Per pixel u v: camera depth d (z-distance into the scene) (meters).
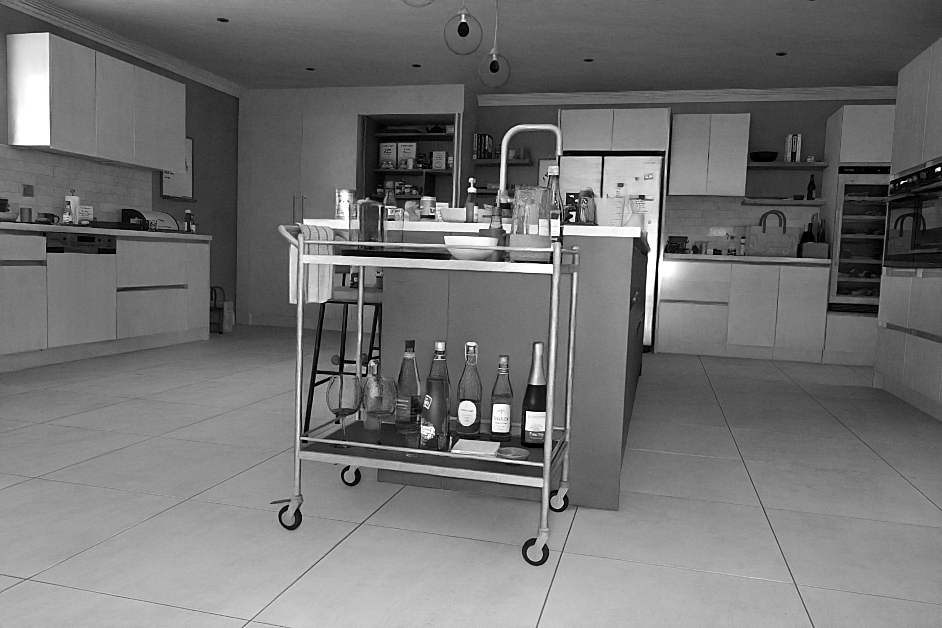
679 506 2.389
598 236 2.269
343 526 2.104
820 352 6.223
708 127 6.521
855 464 2.994
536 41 5.423
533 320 2.341
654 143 6.382
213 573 1.768
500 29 5.172
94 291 4.914
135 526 2.045
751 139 6.752
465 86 6.878
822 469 2.900
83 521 2.067
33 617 1.530
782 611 1.684
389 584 1.745
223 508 2.212
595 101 7.080
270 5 4.849
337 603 1.641
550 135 7.227
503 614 1.619
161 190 6.365
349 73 6.606
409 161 7.265
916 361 4.195
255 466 2.652
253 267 7.513
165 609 1.584
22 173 4.989
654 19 4.837
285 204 7.369
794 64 5.772
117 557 1.838
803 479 2.751
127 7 5.001
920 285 4.202
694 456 3.024
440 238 2.402
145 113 5.647
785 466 2.923
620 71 6.182
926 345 4.055
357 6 4.803
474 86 6.924
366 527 2.103
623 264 2.255
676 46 5.416
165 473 2.531
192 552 1.885
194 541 1.956
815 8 4.521
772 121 6.695
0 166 4.821
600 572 1.858
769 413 3.982
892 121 5.895
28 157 5.029
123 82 5.401
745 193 6.798
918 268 4.327
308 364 5.090
